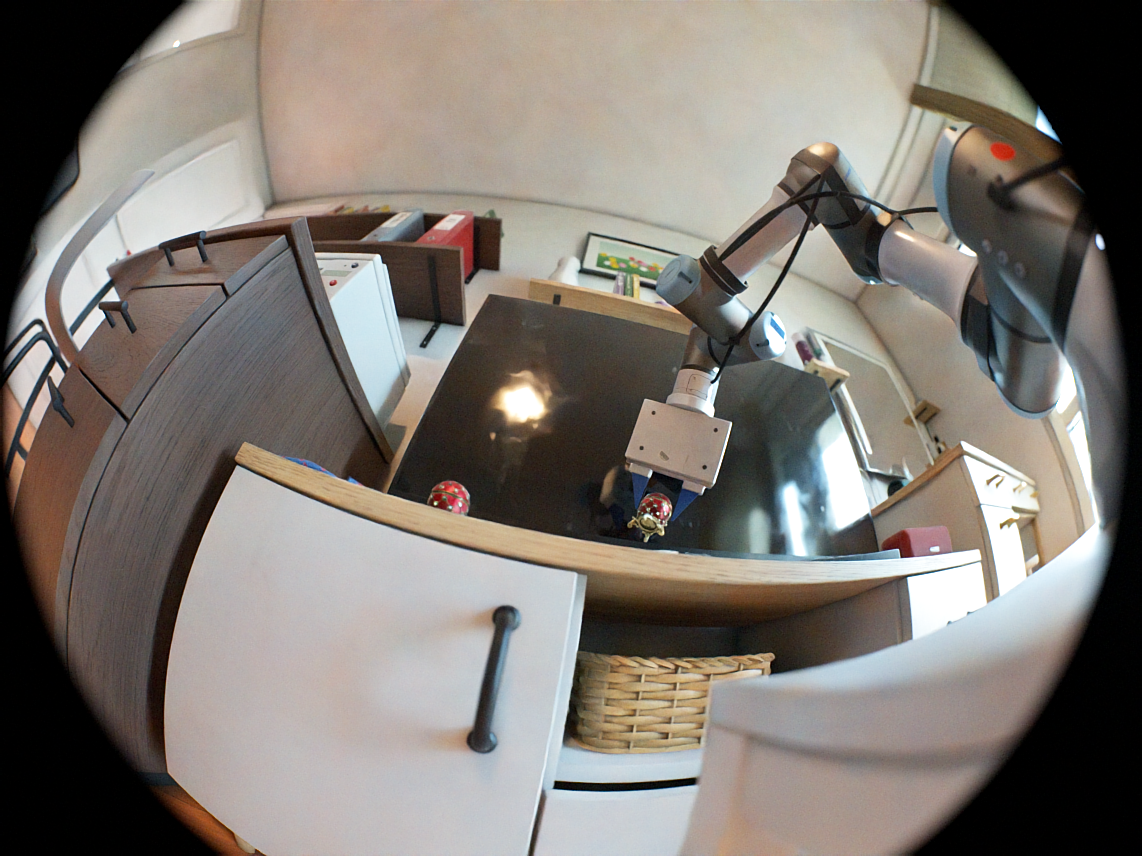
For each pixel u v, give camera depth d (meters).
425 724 0.155
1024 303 0.052
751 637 0.514
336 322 0.421
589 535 0.478
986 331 0.107
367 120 1.423
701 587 0.262
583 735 0.223
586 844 0.102
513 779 0.138
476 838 0.097
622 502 0.518
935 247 0.155
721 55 0.974
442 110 1.419
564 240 1.541
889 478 0.909
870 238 0.227
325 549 0.217
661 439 0.464
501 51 1.123
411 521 0.246
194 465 0.208
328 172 1.698
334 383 0.462
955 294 0.139
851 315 1.744
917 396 1.295
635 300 0.994
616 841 0.104
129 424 0.122
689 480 0.445
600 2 0.840
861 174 1.220
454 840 0.092
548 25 0.985
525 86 1.302
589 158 1.626
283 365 0.338
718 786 0.056
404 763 0.130
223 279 0.215
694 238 1.880
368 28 0.871
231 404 0.259
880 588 0.280
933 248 0.157
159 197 0.683
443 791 0.122
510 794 0.129
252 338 0.274
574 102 1.362
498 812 0.117
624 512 0.508
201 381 0.210
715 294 0.349
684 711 0.223
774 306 1.499
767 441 0.637
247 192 1.427
